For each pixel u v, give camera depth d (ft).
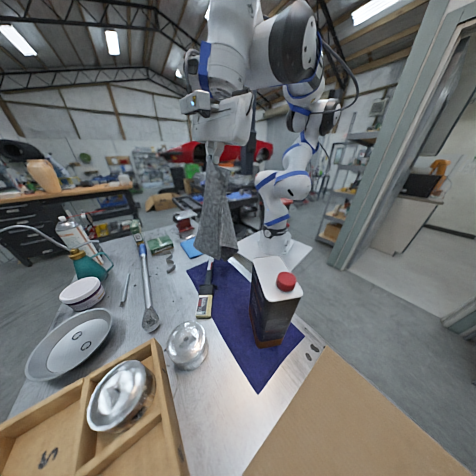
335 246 5.518
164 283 1.529
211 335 1.067
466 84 3.720
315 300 4.443
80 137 18.530
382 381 2.633
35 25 9.948
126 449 0.561
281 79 0.846
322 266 5.914
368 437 0.610
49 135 16.736
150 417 0.589
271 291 0.714
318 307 4.216
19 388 2.423
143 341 1.008
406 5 8.331
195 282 1.539
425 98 2.790
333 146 17.493
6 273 5.197
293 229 9.105
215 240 1.249
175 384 0.802
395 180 3.808
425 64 2.630
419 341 3.240
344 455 0.570
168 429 0.553
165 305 1.290
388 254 6.587
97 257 1.691
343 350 3.167
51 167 5.075
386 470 0.529
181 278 1.604
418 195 5.314
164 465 0.540
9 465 0.509
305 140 1.765
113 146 20.823
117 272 1.657
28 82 14.068
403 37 9.751
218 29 0.664
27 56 12.587
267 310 0.710
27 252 5.389
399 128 3.222
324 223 10.035
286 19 0.636
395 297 4.430
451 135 7.555
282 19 0.649
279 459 0.567
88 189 5.858
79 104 17.201
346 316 3.922
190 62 0.745
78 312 1.182
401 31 9.740
